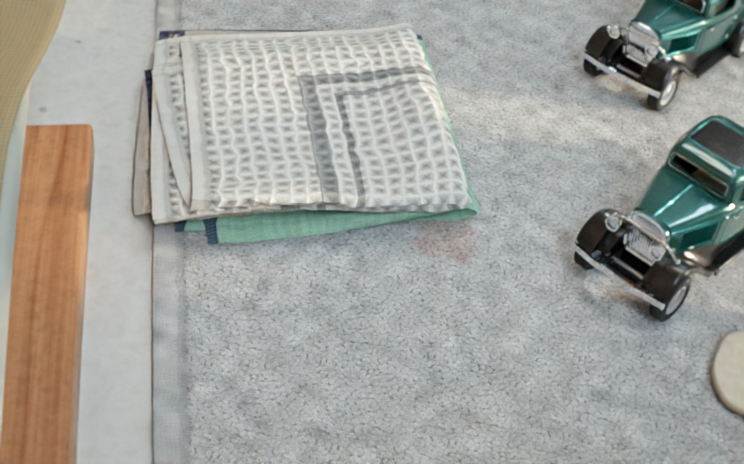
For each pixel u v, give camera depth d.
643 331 0.462
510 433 0.419
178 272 0.464
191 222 0.483
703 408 0.434
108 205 0.496
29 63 0.360
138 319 0.450
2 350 0.285
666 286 0.449
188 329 0.442
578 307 0.469
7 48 0.367
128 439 0.407
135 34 0.594
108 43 0.586
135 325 0.447
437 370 0.438
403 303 0.462
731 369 0.443
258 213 0.485
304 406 0.420
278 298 0.458
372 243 0.486
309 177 0.483
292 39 0.573
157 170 0.492
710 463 0.414
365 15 0.615
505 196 0.515
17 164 0.337
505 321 0.460
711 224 0.463
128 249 0.478
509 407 0.428
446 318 0.458
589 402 0.432
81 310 0.436
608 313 0.468
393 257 0.481
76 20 0.600
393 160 0.496
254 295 0.458
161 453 0.399
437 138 0.502
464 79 0.579
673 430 0.425
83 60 0.574
